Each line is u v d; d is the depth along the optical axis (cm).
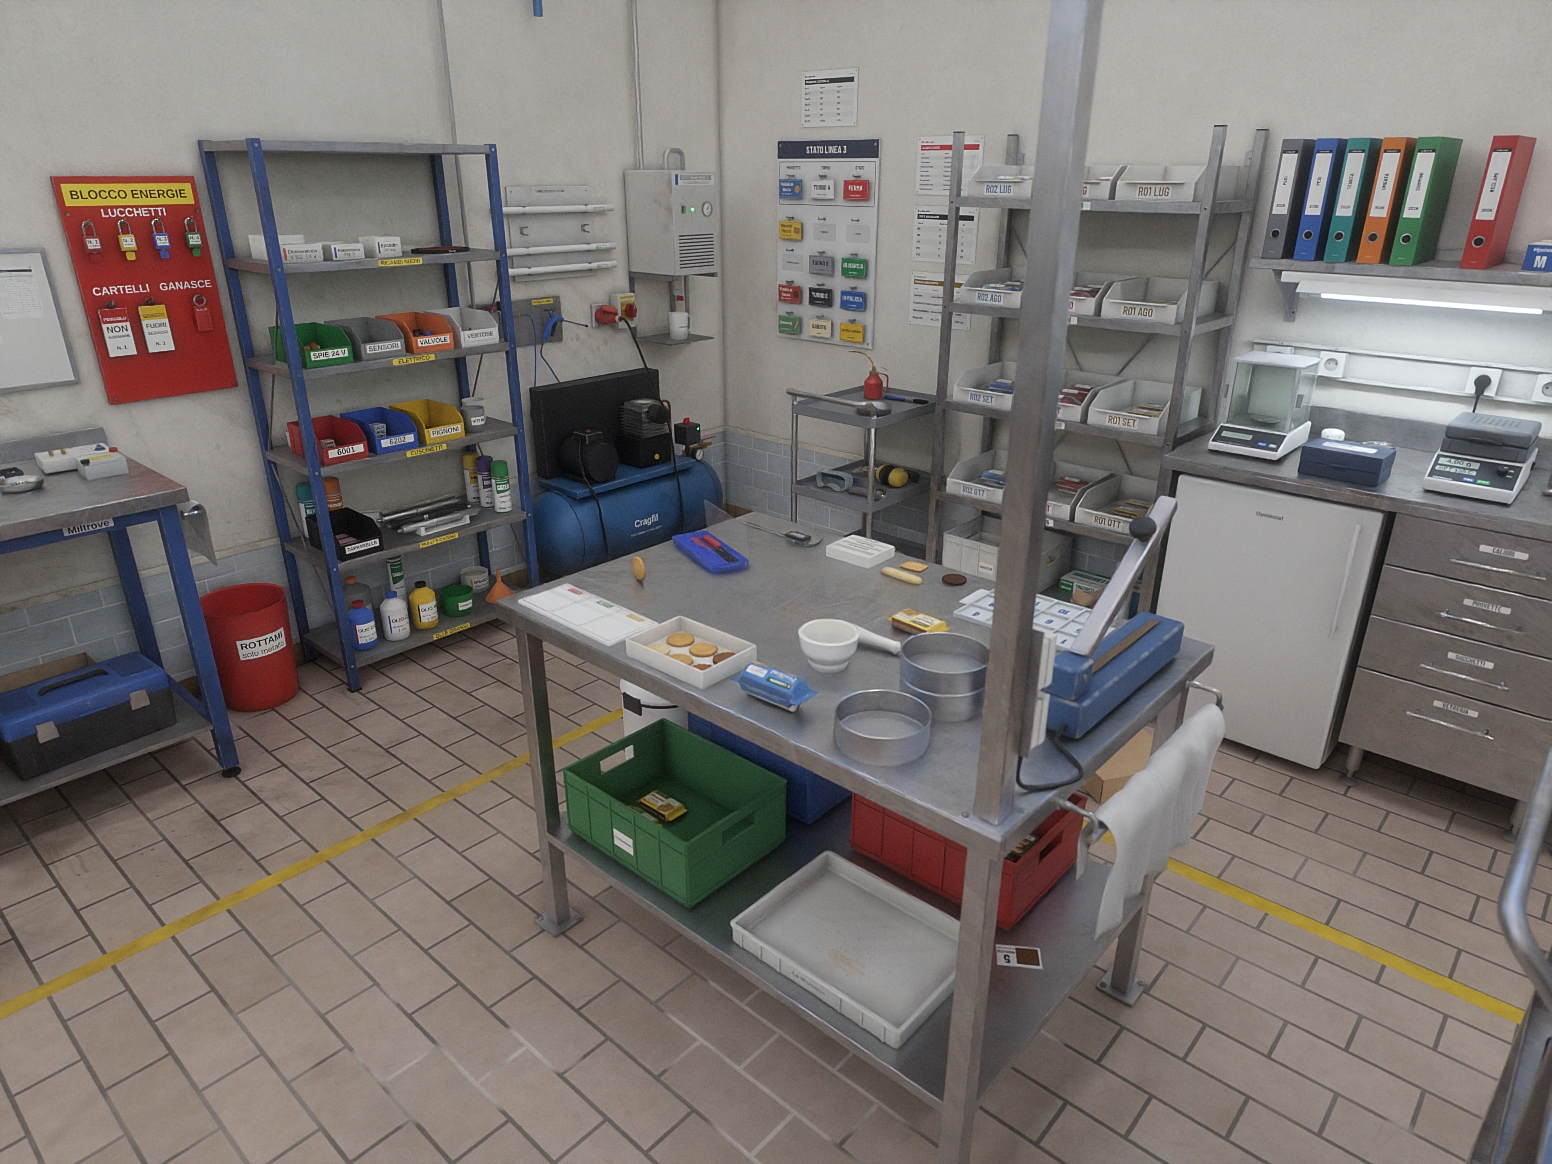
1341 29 286.5
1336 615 274.0
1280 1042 207.5
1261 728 302.0
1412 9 274.5
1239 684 302.6
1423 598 262.6
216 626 317.7
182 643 333.9
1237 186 316.2
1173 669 179.4
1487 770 264.3
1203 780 174.9
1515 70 263.9
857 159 405.1
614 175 414.6
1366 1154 183.9
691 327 469.2
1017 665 126.2
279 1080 197.9
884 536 446.2
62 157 276.7
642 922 239.9
